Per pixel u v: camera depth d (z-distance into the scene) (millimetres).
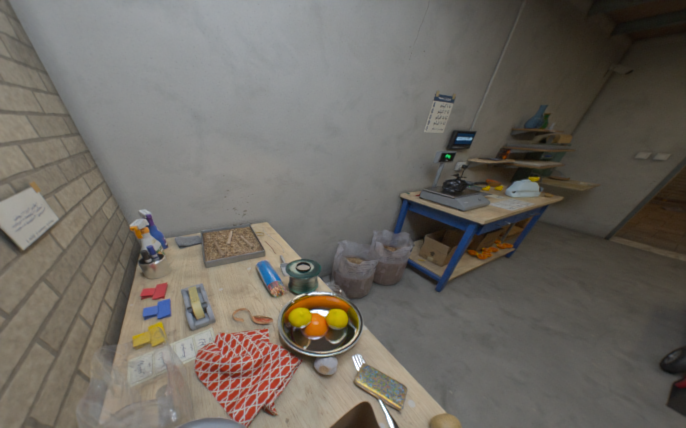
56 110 623
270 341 553
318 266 703
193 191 994
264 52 852
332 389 457
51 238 448
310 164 1208
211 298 680
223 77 832
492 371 1152
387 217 1813
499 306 1590
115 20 645
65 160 591
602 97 2481
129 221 935
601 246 2545
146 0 653
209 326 587
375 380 464
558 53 1748
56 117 612
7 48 491
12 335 312
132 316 606
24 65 535
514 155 2314
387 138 1371
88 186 677
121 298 672
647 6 1654
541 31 1523
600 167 2620
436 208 1494
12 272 341
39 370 336
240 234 1037
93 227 632
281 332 515
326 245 1631
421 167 1680
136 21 664
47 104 586
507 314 1522
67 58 640
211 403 426
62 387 368
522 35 1457
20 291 344
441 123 1528
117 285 671
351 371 492
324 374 466
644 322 1504
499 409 993
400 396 439
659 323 1501
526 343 1315
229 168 1016
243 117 934
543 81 1853
